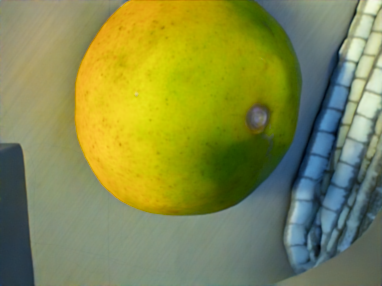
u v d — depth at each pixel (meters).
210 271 0.349
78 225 0.307
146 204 0.262
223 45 0.245
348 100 0.343
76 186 0.301
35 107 0.282
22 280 0.141
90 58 0.256
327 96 0.347
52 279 0.309
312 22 0.335
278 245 0.366
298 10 0.329
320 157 0.349
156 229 0.327
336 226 0.336
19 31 0.270
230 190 0.259
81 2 0.278
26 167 0.288
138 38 0.246
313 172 0.350
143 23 0.247
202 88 0.242
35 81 0.279
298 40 0.334
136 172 0.250
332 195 0.336
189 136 0.242
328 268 0.073
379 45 0.334
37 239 0.300
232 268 0.356
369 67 0.336
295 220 0.351
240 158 0.251
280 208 0.359
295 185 0.353
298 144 0.352
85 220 0.308
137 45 0.245
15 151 0.137
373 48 0.335
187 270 0.342
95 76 0.250
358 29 0.340
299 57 0.337
